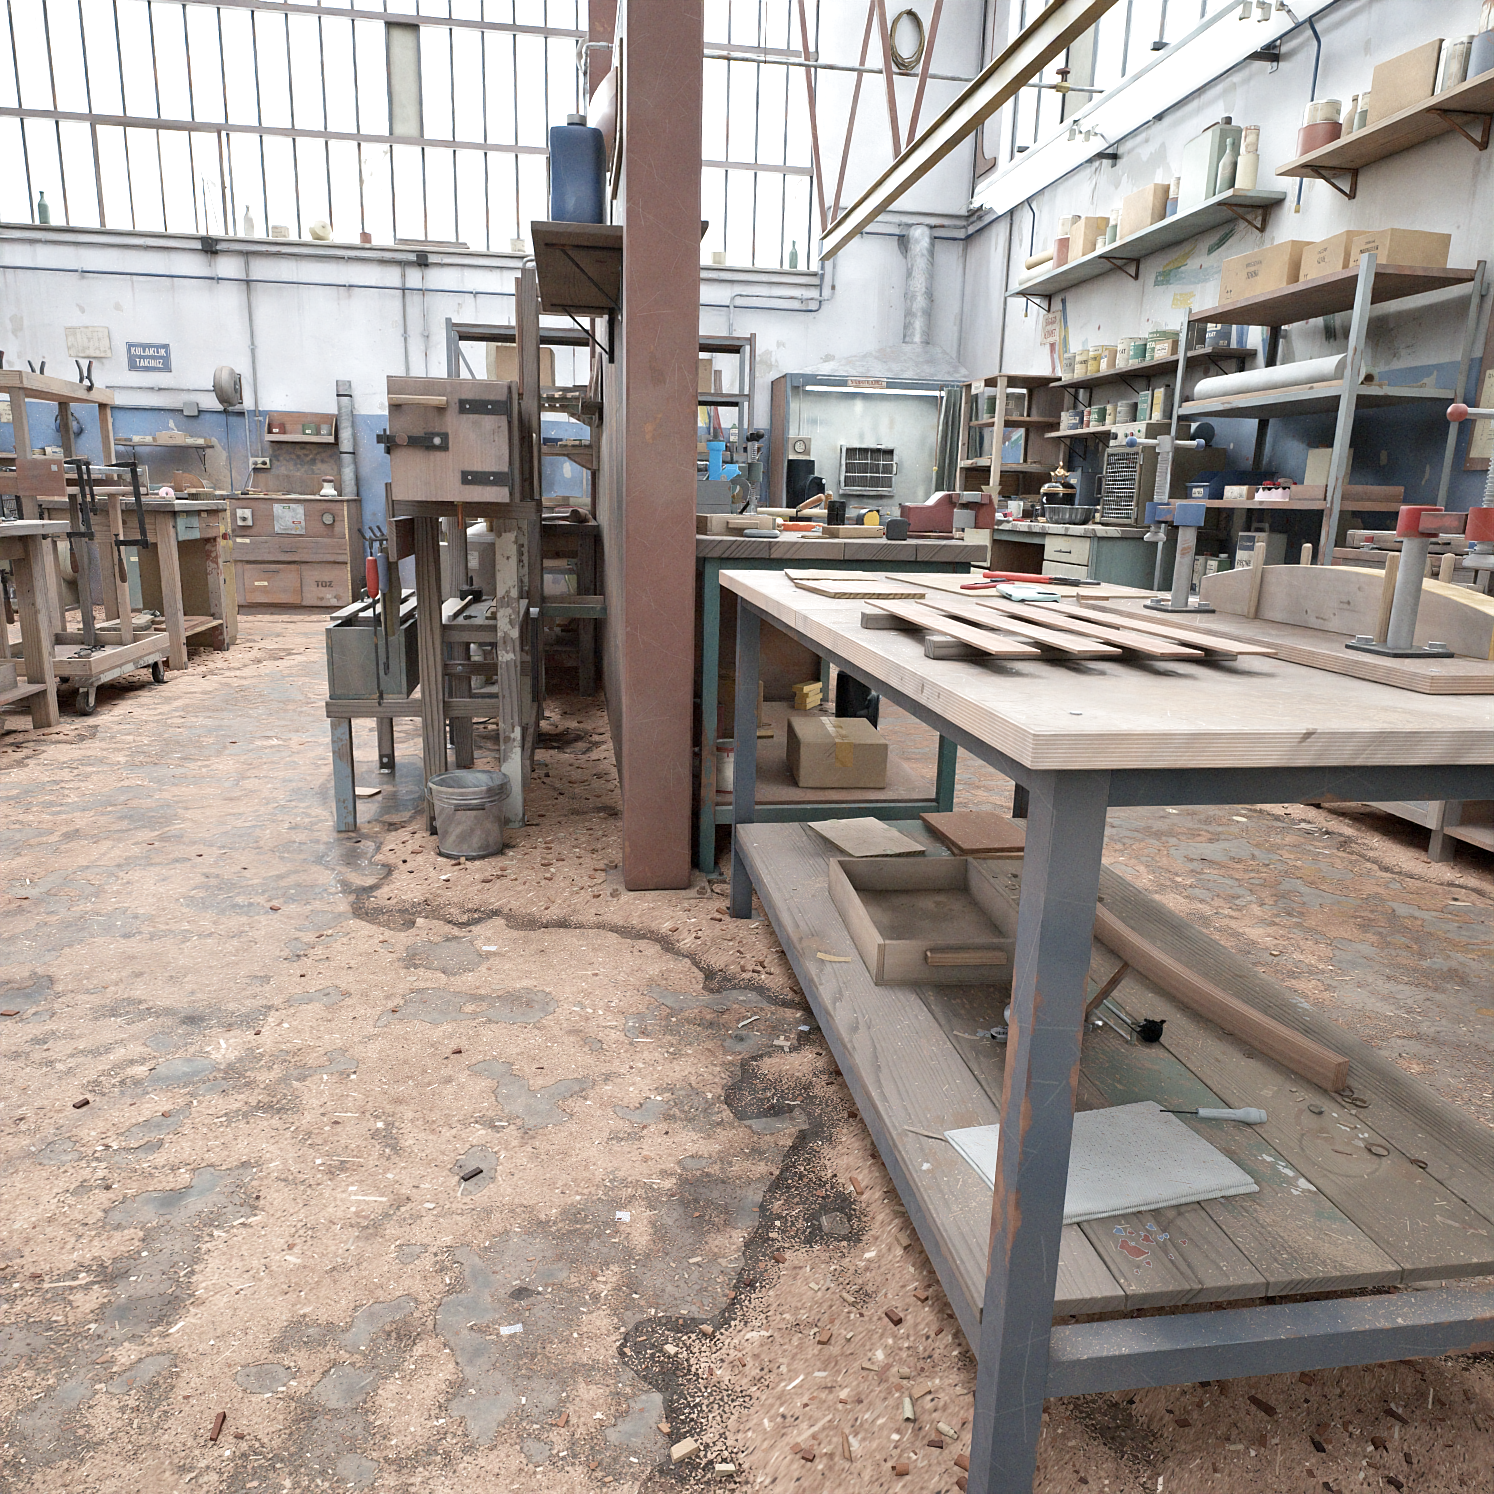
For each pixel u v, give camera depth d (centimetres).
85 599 519.3
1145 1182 117.1
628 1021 203.2
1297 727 81.5
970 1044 148.3
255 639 691.4
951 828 238.3
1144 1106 132.2
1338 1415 117.8
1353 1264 106.8
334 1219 146.1
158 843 296.1
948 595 189.8
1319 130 439.7
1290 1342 99.9
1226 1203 115.7
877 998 161.3
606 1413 116.4
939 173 867.8
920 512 291.6
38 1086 176.1
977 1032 151.7
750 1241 144.0
